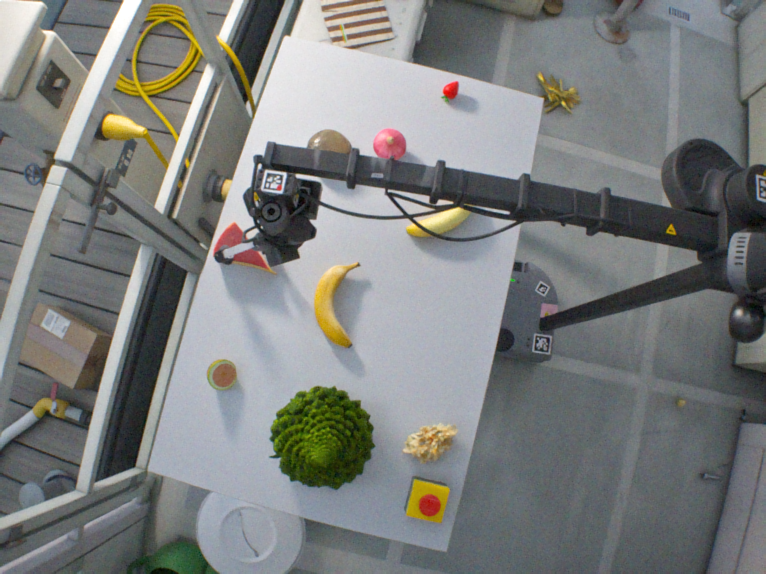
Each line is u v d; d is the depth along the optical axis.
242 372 1.013
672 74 1.998
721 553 1.597
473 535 1.660
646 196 1.891
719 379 1.777
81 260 1.779
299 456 0.881
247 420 0.997
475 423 1.010
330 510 0.972
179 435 0.987
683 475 1.711
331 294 1.010
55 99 1.077
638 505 1.689
